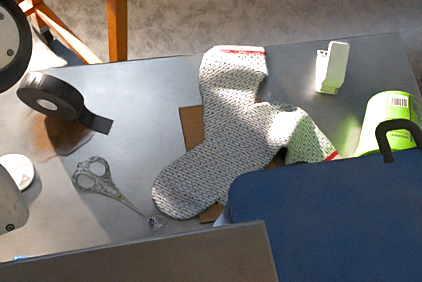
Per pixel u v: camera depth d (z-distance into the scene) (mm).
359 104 939
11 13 530
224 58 911
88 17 1935
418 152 597
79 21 1926
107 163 845
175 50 1935
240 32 1993
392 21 2090
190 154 861
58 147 847
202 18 1993
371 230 560
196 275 332
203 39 1964
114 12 1270
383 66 970
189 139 874
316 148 895
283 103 916
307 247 546
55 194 823
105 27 1931
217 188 843
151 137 872
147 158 859
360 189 574
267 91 926
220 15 2007
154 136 873
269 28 2014
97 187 829
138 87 898
